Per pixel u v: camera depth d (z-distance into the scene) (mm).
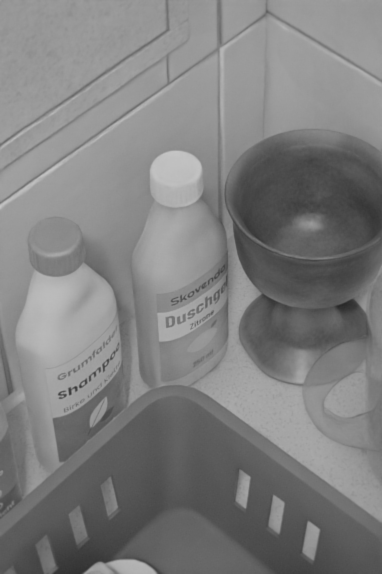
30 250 845
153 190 895
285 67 1013
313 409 1008
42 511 856
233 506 920
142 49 908
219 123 1026
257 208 988
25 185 903
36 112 865
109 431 879
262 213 994
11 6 802
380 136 981
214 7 943
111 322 910
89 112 906
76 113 892
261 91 1039
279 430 998
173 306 947
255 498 898
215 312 983
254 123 1056
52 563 939
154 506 946
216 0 940
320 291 934
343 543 857
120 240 1010
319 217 1005
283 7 978
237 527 930
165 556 937
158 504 948
